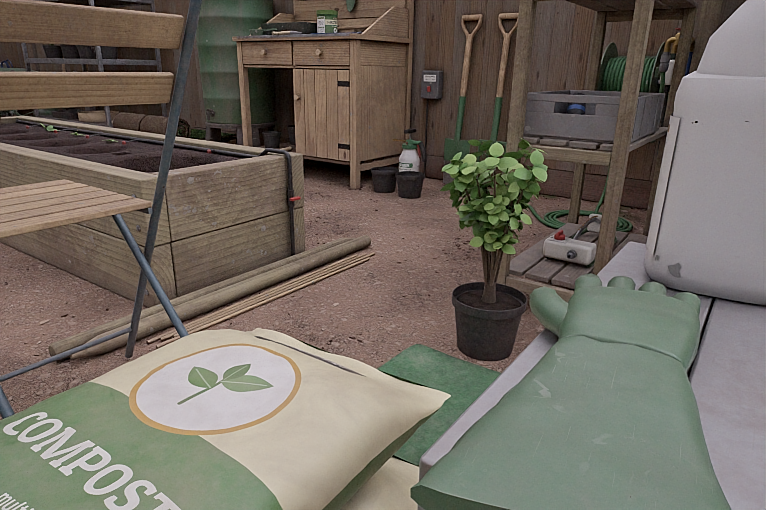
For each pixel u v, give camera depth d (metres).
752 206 0.465
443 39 3.347
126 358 1.363
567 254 1.668
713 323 0.457
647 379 0.315
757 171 0.457
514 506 0.232
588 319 0.382
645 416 0.286
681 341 0.358
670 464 0.257
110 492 0.534
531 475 0.247
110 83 0.861
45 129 2.717
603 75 2.585
